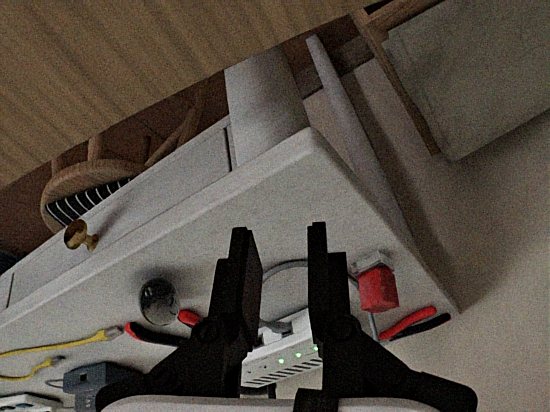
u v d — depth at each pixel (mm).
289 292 413
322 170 269
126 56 262
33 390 644
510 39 534
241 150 331
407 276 427
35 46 244
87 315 404
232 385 141
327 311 130
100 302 383
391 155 835
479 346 573
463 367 573
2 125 289
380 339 582
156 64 271
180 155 410
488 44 540
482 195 678
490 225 647
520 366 521
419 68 559
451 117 620
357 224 328
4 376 565
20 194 1354
